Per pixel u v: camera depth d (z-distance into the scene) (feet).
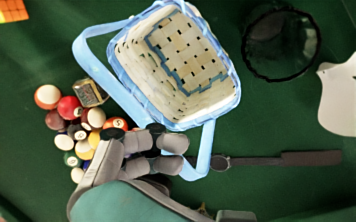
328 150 1.514
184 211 0.277
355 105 1.266
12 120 2.070
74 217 0.296
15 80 1.839
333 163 1.545
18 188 2.584
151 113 1.255
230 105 1.100
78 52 0.709
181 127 1.249
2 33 1.657
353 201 1.593
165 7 1.018
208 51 1.375
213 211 2.036
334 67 1.169
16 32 1.627
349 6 1.025
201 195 1.975
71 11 1.462
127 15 1.396
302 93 1.382
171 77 1.439
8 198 2.739
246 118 1.541
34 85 1.818
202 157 0.987
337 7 1.145
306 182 1.675
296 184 1.702
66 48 1.596
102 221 0.269
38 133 2.073
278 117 1.487
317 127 1.460
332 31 1.197
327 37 1.215
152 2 1.329
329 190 1.663
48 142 2.099
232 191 1.875
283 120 1.489
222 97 1.237
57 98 1.680
